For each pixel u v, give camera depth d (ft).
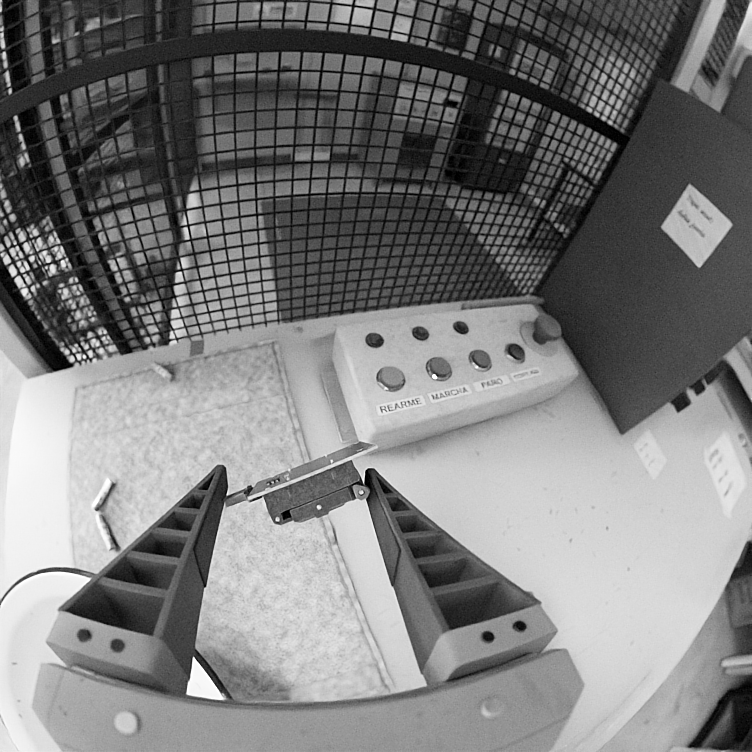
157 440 1.012
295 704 0.186
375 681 0.717
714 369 1.445
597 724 0.600
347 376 1.144
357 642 0.785
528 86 0.845
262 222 6.198
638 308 1.199
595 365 1.510
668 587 0.950
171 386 1.133
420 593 0.307
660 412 1.560
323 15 4.688
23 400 0.935
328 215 6.648
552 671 0.181
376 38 0.639
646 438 1.419
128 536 0.808
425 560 0.356
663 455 1.377
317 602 0.839
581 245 1.429
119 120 1.809
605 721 0.601
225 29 4.132
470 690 0.175
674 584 0.958
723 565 1.008
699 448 1.468
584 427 1.384
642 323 1.193
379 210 7.113
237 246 1.161
